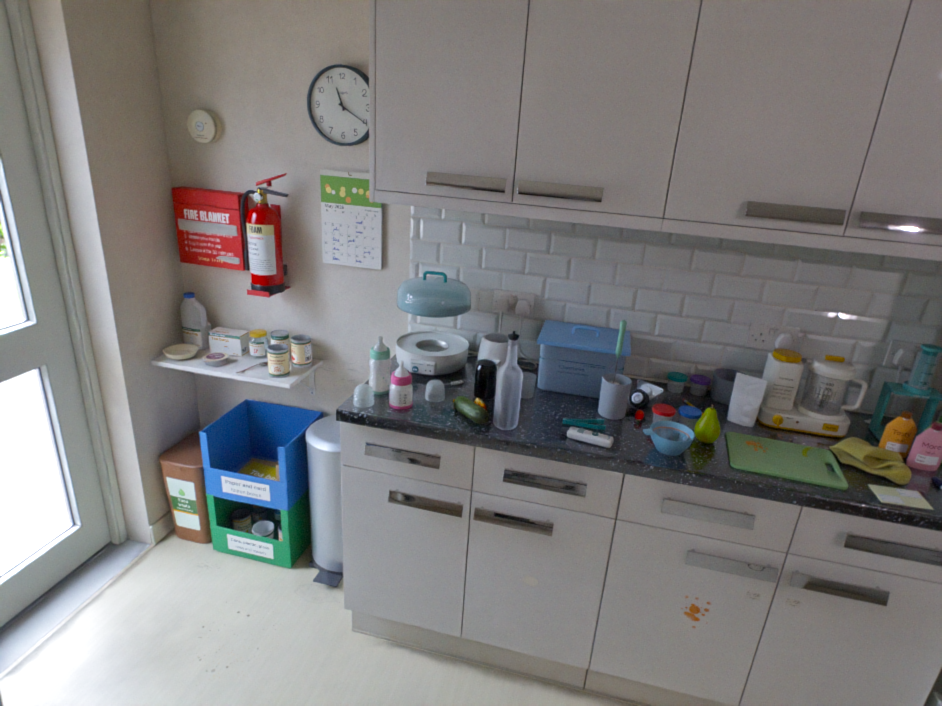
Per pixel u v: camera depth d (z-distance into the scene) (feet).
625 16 4.754
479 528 5.773
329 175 6.849
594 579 5.661
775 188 4.923
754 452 5.328
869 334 6.093
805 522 4.962
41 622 6.749
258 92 6.755
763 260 6.087
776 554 5.125
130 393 7.277
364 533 6.139
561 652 6.066
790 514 4.969
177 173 7.350
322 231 7.106
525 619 6.028
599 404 5.880
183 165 7.293
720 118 4.843
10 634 6.574
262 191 6.826
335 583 7.430
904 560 4.873
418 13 5.106
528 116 5.182
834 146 4.723
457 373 6.603
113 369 7.131
